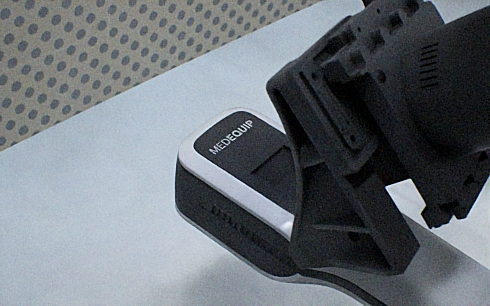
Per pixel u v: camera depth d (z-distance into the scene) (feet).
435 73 0.980
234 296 1.733
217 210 1.365
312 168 1.112
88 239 1.860
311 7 2.855
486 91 0.931
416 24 1.087
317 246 1.210
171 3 2.329
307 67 0.985
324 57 1.025
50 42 2.062
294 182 1.331
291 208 1.287
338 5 2.878
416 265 1.215
